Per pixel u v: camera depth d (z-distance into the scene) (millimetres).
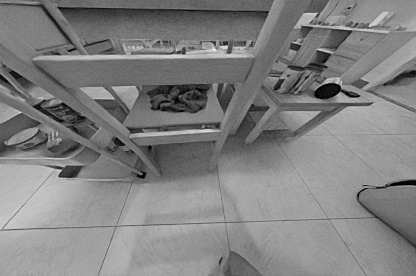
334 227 505
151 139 356
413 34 1112
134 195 583
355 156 766
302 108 530
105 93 1329
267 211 542
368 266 426
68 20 324
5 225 496
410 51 1155
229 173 671
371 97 1345
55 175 650
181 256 438
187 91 428
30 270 409
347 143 844
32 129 381
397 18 1226
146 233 482
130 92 1354
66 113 409
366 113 1116
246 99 224
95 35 353
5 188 598
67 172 548
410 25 1153
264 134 745
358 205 565
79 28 339
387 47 1203
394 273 415
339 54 1467
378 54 1259
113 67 149
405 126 987
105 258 431
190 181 636
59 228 491
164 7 282
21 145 345
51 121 221
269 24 127
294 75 429
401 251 455
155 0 272
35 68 138
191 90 426
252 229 496
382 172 688
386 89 1504
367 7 1436
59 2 271
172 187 613
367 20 1438
